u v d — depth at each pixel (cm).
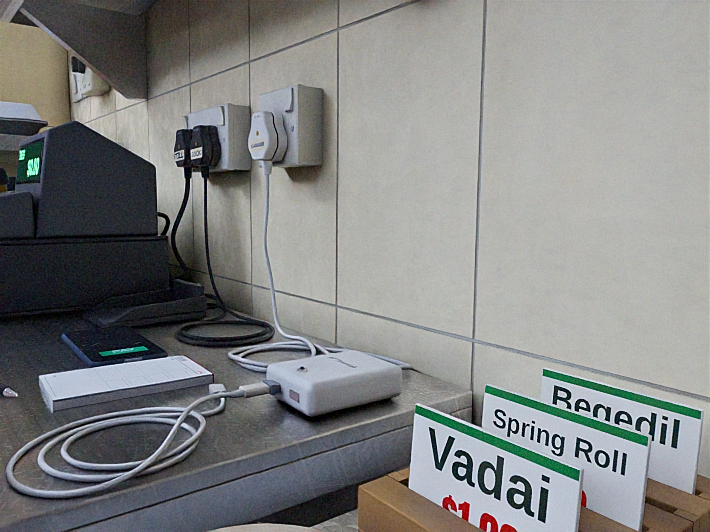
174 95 99.7
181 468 35.1
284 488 38.9
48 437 39.1
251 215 81.1
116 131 126.3
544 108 43.9
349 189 63.2
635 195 38.9
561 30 42.4
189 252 98.8
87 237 79.6
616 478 26.5
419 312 55.9
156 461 35.5
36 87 151.2
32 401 46.2
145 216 84.1
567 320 43.5
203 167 79.9
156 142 107.7
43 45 151.2
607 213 40.5
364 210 61.4
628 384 40.1
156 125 107.2
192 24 92.2
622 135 39.4
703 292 36.0
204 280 94.7
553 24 42.9
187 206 98.3
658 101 37.4
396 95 56.5
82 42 102.1
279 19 72.1
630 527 26.0
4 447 37.7
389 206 58.3
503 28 46.3
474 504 26.1
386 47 57.2
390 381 46.5
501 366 48.6
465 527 25.4
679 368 37.4
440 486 27.7
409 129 55.4
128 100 118.7
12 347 62.6
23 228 74.9
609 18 39.6
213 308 85.4
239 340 66.7
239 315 76.4
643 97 38.1
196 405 41.3
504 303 47.9
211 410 43.6
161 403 46.1
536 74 44.3
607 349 41.2
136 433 40.2
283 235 74.5
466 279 51.0
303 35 68.2
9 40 146.6
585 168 41.6
